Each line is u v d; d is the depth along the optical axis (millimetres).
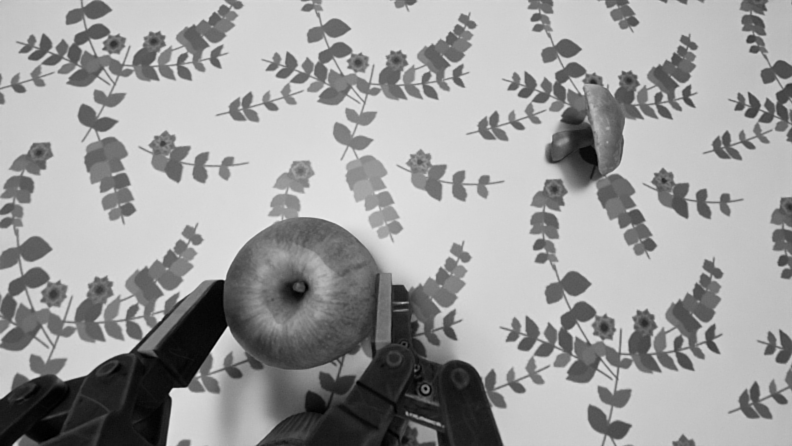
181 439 146
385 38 185
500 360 158
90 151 167
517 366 158
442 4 191
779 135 186
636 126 183
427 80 182
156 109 172
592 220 172
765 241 174
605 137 133
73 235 160
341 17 186
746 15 199
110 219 162
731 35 196
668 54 192
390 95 179
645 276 168
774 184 180
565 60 188
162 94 174
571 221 172
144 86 174
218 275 159
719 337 165
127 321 154
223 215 164
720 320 166
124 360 79
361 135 175
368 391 69
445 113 179
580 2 195
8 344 150
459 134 177
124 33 179
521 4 193
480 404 65
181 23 182
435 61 184
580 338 162
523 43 189
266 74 178
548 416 155
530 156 177
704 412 158
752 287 170
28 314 153
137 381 76
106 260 158
